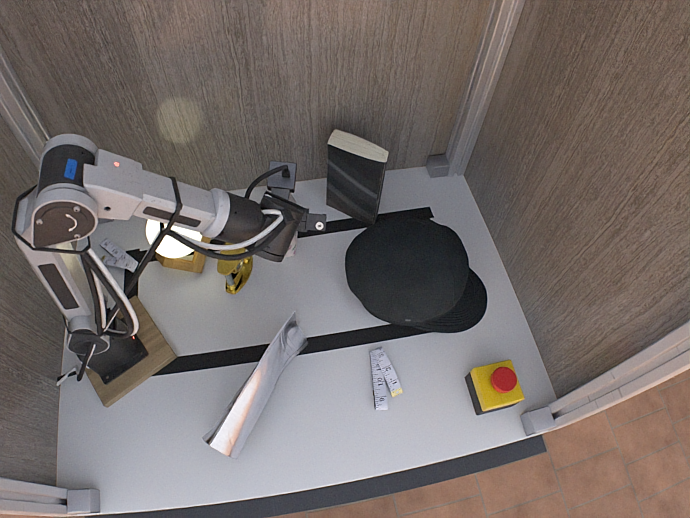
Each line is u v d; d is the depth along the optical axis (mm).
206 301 778
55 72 594
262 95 730
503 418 681
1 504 409
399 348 743
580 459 1346
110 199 394
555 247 659
